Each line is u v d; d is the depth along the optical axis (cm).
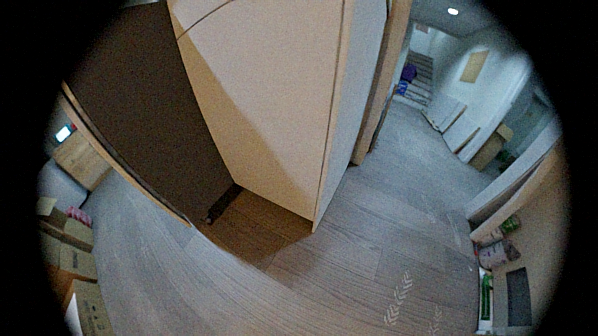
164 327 30.7
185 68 21.5
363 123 70.0
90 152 61.1
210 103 29.5
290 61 15.3
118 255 43.9
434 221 66.8
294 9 8.5
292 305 45.2
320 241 61.3
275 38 12.7
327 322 41.2
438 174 94.8
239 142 37.8
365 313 42.5
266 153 36.0
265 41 13.4
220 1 7.5
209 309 40.7
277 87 19.9
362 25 10.9
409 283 47.9
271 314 42.6
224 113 30.6
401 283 48.4
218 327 36.9
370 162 96.2
